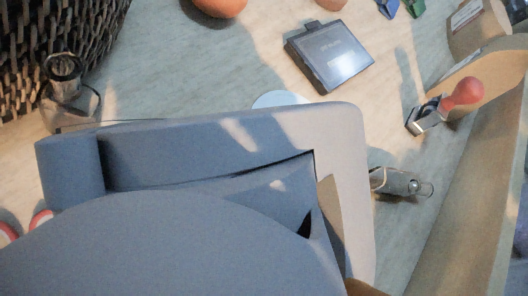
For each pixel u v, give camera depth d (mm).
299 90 331
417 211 339
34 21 122
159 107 243
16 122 183
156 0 288
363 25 461
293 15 385
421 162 382
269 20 358
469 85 333
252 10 351
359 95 379
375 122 371
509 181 302
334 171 91
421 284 271
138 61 251
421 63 501
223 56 299
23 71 143
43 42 136
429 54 532
